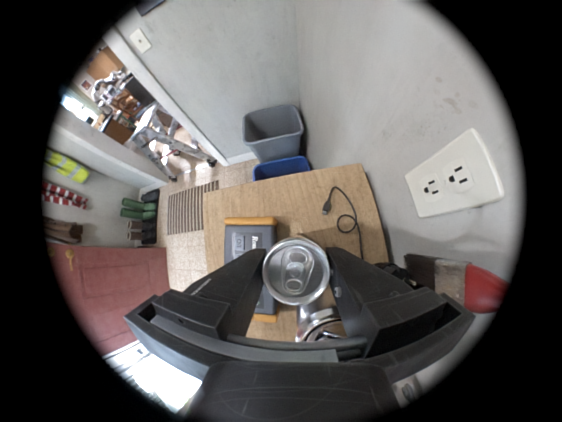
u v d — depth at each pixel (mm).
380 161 207
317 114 494
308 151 876
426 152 109
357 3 77
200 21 234
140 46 202
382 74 129
